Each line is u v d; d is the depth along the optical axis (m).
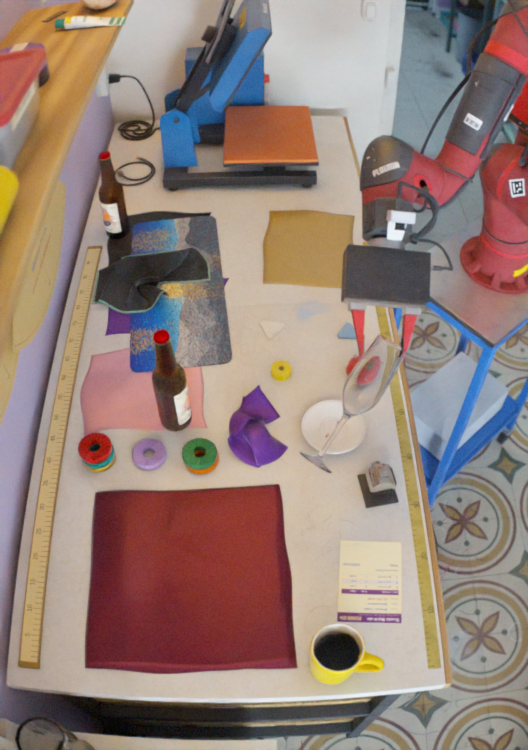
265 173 1.692
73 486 1.174
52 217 1.172
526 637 1.815
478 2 4.064
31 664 0.955
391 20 1.742
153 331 1.399
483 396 1.989
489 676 1.745
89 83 0.833
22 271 0.604
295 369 1.339
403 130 3.541
